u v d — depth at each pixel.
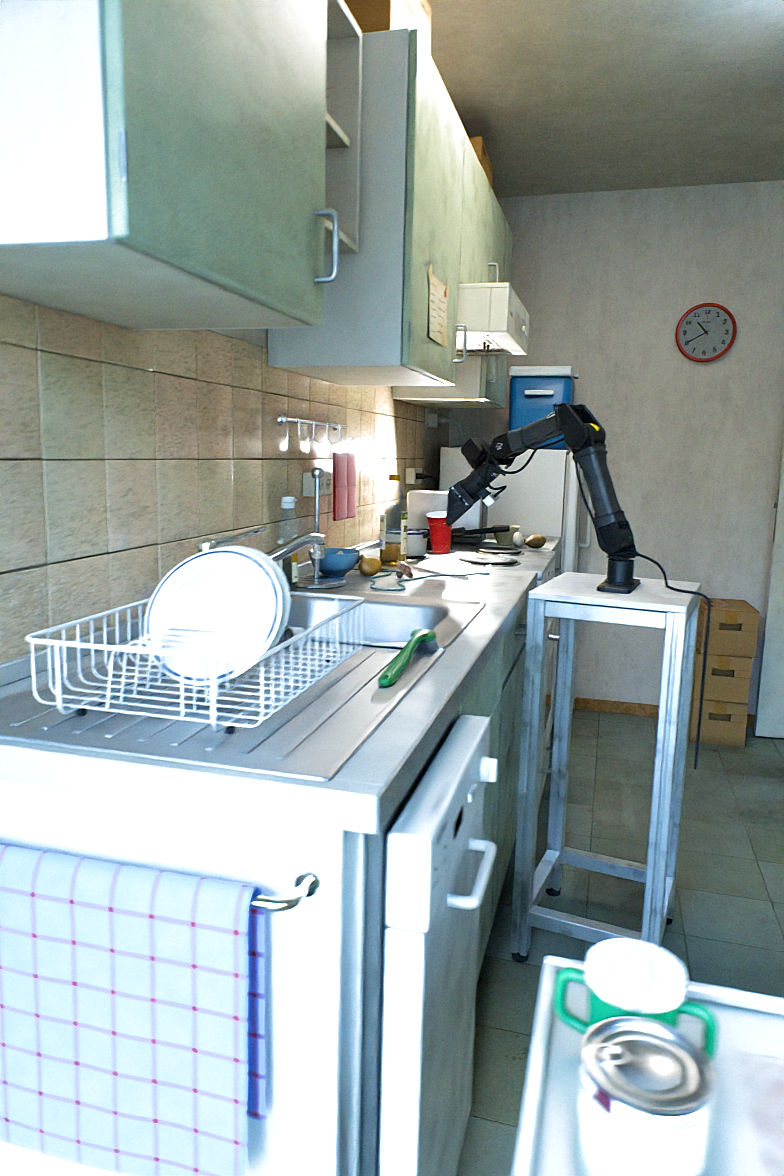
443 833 0.962
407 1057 0.936
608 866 2.236
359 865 0.894
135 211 0.784
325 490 2.220
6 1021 0.869
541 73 2.561
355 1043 0.929
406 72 1.729
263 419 1.900
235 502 1.788
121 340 1.345
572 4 2.171
